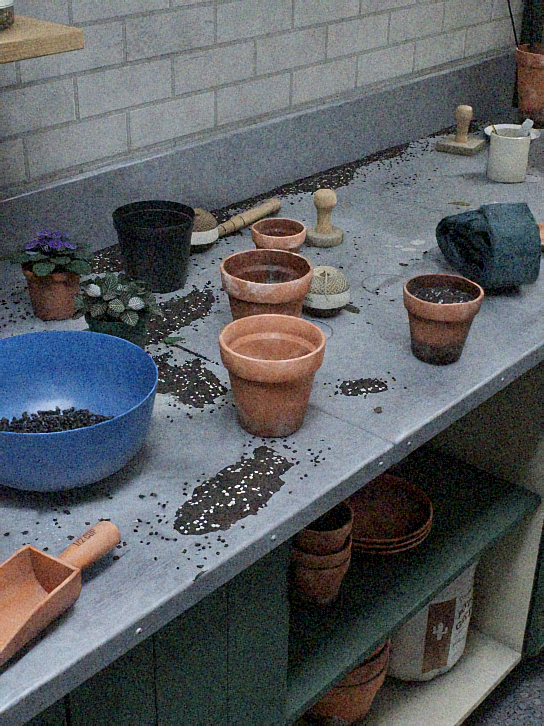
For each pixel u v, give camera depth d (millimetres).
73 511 1149
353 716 1868
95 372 1295
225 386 1401
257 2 1937
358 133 2270
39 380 1296
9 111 1604
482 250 1655
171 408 1348
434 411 1351
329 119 2177
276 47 2015
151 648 1078
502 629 2077
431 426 1343
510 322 1589
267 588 1214
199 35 1853
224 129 1979
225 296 1657
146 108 1814
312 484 1202
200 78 1889
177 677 1131
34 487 1123
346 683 1802
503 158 2155
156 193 1867
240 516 1145
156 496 1176
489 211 1636
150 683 1096
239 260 1503
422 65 2411
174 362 1459
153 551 1090
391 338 1535
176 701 1145
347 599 1643
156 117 1838
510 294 1681
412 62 2377
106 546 1039
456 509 1859
